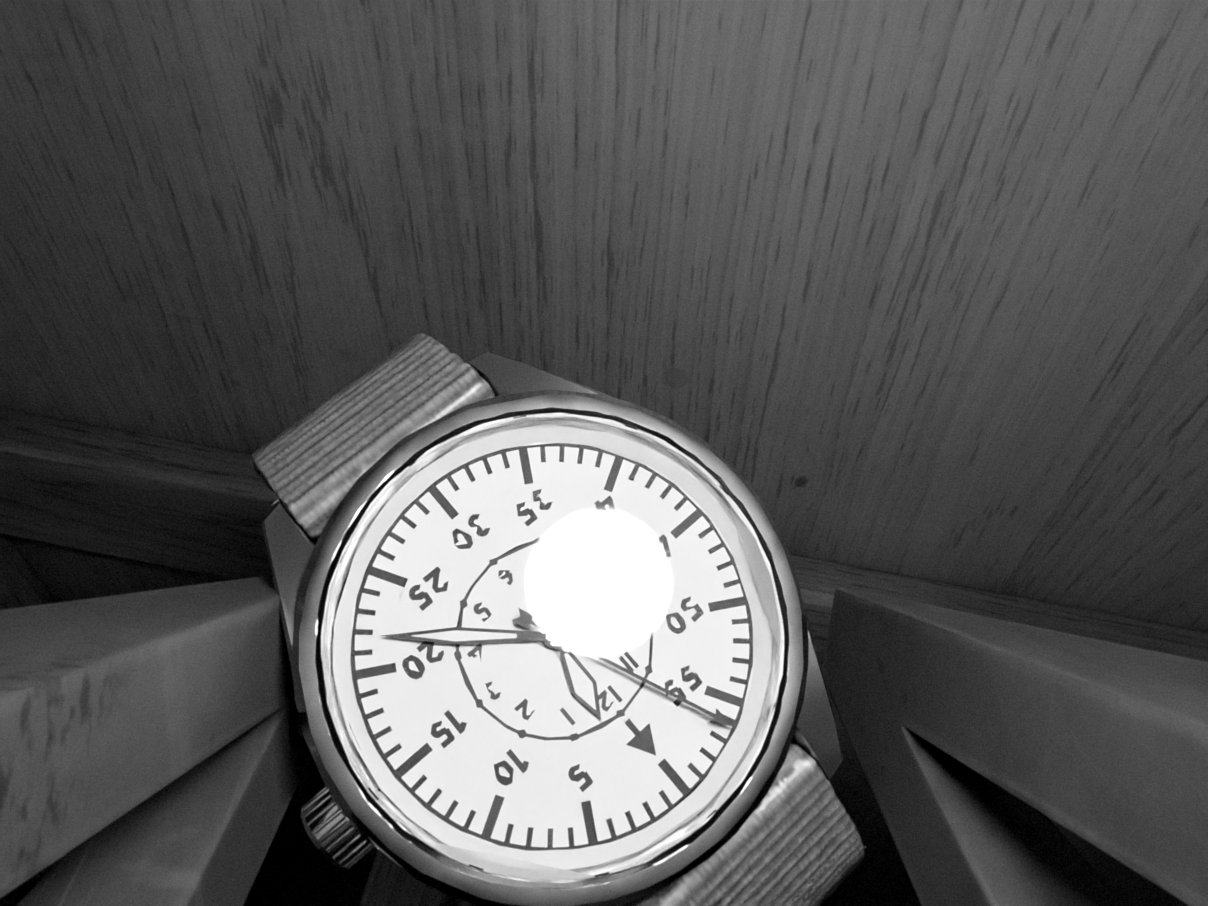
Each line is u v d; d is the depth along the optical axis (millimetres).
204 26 245
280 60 248
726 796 72
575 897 70
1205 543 315
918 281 261
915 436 304
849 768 488
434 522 78
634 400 317
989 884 70
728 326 285
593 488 80
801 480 331
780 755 74
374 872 387
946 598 352
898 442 308
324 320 317
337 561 73
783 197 249
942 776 78
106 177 289
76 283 327
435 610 76
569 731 75
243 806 73
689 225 261
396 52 240
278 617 76
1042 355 271
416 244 285
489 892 69
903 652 83
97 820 52
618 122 242
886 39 214
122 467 374
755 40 220
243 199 285
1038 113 220
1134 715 55
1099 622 348
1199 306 250
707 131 239
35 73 266
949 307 265
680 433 79
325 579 73
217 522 388
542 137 250
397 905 379
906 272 259
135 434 385
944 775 78
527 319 299
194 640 62
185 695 61
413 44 237
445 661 76
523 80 239
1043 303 258
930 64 217
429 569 77
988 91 219
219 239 299
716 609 79
